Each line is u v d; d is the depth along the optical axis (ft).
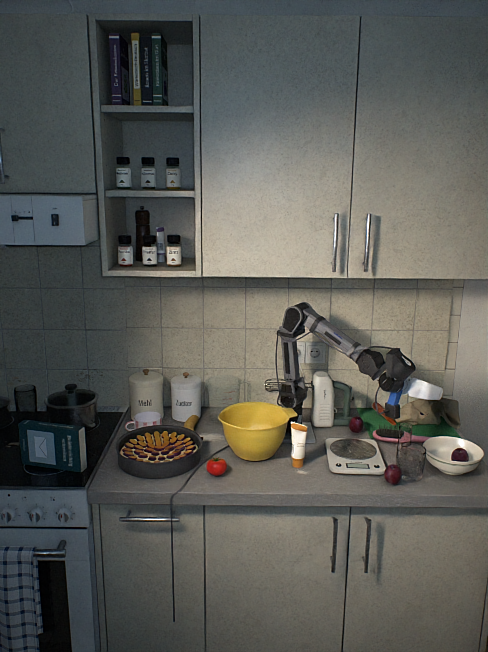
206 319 6.940
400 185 5.521
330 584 5.645
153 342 7.013
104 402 7.203
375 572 5.610
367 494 5.264
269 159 5.469
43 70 5.288
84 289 6.859
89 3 6.138
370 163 5.473
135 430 6.137
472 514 5.453
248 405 6.237
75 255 6.761
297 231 5.631
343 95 5.329
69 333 6.990
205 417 6.902
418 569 5.600
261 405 6.234
